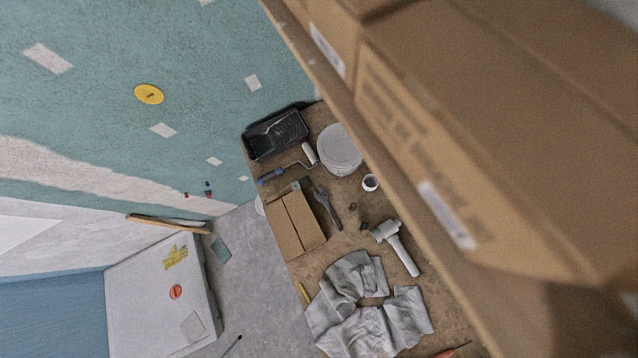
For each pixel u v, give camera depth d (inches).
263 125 31.81
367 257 24.25
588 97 3.68
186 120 26.08
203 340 46.57
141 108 21.79
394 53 4.67
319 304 23.41
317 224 24.26
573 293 5.14
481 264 5.70
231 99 26.62
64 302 44.80
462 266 5.75
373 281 23.11
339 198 28.03
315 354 46.80
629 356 4.49
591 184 3.12
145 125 23.81
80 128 20.29
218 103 26.19
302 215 24.89
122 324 50.39
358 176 28.82
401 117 5.40
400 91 4.89
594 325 4.83
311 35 9.81
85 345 44.50
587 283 5.17
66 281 47.08
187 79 21.54
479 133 3.69
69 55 15.08
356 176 28.86
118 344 48.66
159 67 19.18
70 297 46.32
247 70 24.05
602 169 3.17
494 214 3.93
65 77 16.11
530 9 4.65
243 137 31.46
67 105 17.92
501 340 5.02
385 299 23.00
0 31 12.08
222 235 60.38
